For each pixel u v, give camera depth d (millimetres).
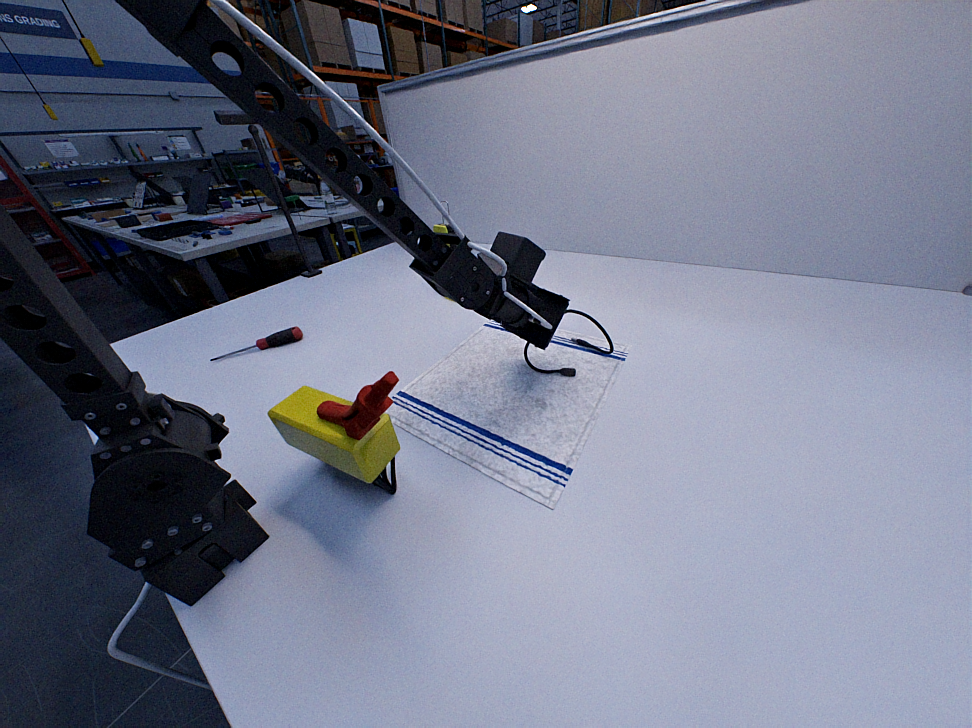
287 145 250
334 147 256
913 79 613
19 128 4217
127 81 4866
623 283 909
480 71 1046
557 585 308
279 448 486
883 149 678
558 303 487
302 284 1130
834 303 720
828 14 629
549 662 262
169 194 3654
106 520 250
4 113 4096
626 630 275
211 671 273
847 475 376
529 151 1092
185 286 2698
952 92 597
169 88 5248
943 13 561
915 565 295
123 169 5083
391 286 1039
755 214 852
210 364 714
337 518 383
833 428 434
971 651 244
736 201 860
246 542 347
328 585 323
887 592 281
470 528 361
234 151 5714
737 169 826
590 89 910
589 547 334
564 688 249
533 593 304
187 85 5410
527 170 1130
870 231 750
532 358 629
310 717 246
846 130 693
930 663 241
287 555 351
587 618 285
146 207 3755
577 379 564
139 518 265
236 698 258
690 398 505
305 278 1185
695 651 260
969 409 441
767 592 289
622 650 265
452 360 646
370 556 344
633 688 246
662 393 520
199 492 286
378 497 403
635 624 278
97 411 235
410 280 1073
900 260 747
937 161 647
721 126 801
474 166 1235
